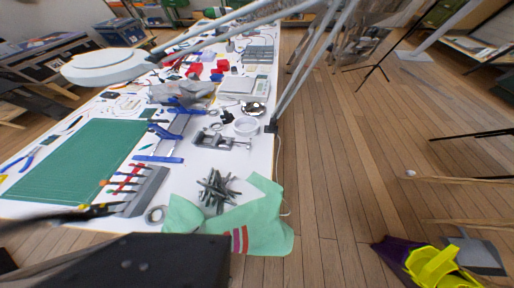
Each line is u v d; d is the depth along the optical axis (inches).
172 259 4.63
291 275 29.44
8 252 32.92
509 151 46.48
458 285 20.71
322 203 37.94
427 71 79.35
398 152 47.21
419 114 58.18
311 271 29.75
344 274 29.35
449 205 36.94
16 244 33.84
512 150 46.69
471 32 90.28
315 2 6.27
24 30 64.01
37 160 17.37
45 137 19.70
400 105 61.94
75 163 16.86
